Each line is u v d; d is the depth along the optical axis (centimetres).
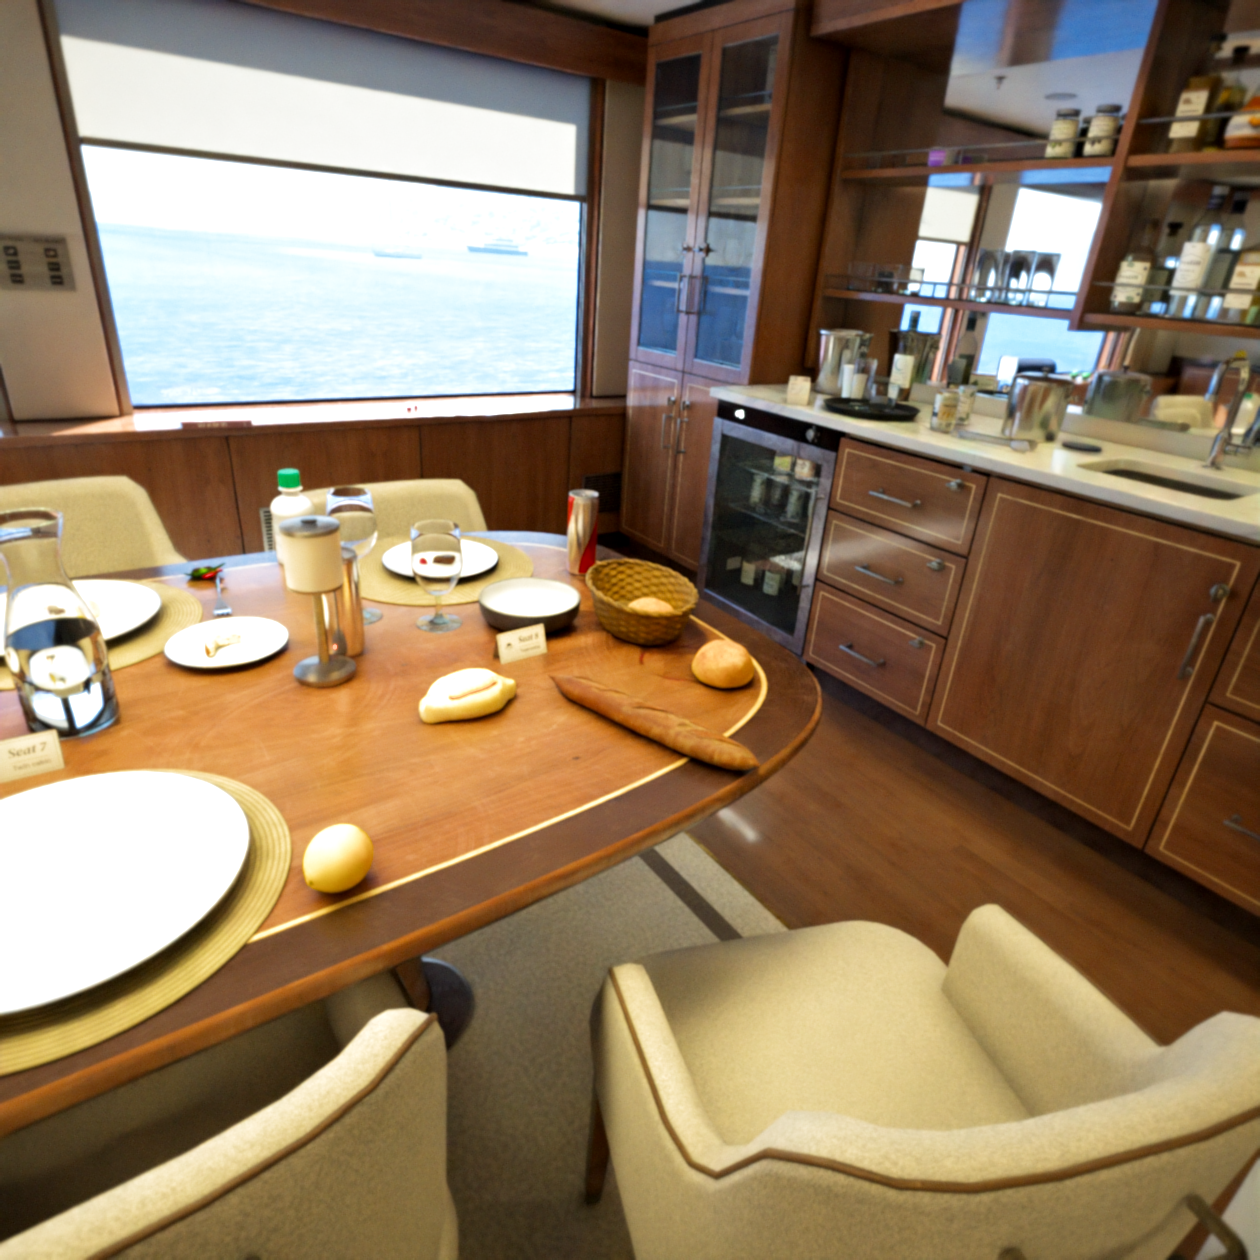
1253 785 167.2
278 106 269.0
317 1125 49.2
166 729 97.6
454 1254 75.0
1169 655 175.8
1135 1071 73.8
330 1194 51.6
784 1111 86.1
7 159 231.7
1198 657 171.1
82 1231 43.1
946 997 101.7
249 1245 48.2
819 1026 96.1
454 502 184.6
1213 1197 60.7
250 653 115.2
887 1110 87.0
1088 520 184.5
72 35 234.4
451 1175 123.4
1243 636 163.6
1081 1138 51.5
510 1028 147.4
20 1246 42.5
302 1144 48.2
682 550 344.0
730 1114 85.6
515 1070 139.9
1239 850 171.7
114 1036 60.4
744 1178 54.2
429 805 87.7
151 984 64.4
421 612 133.4
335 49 272.0
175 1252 44.4
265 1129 48.6
